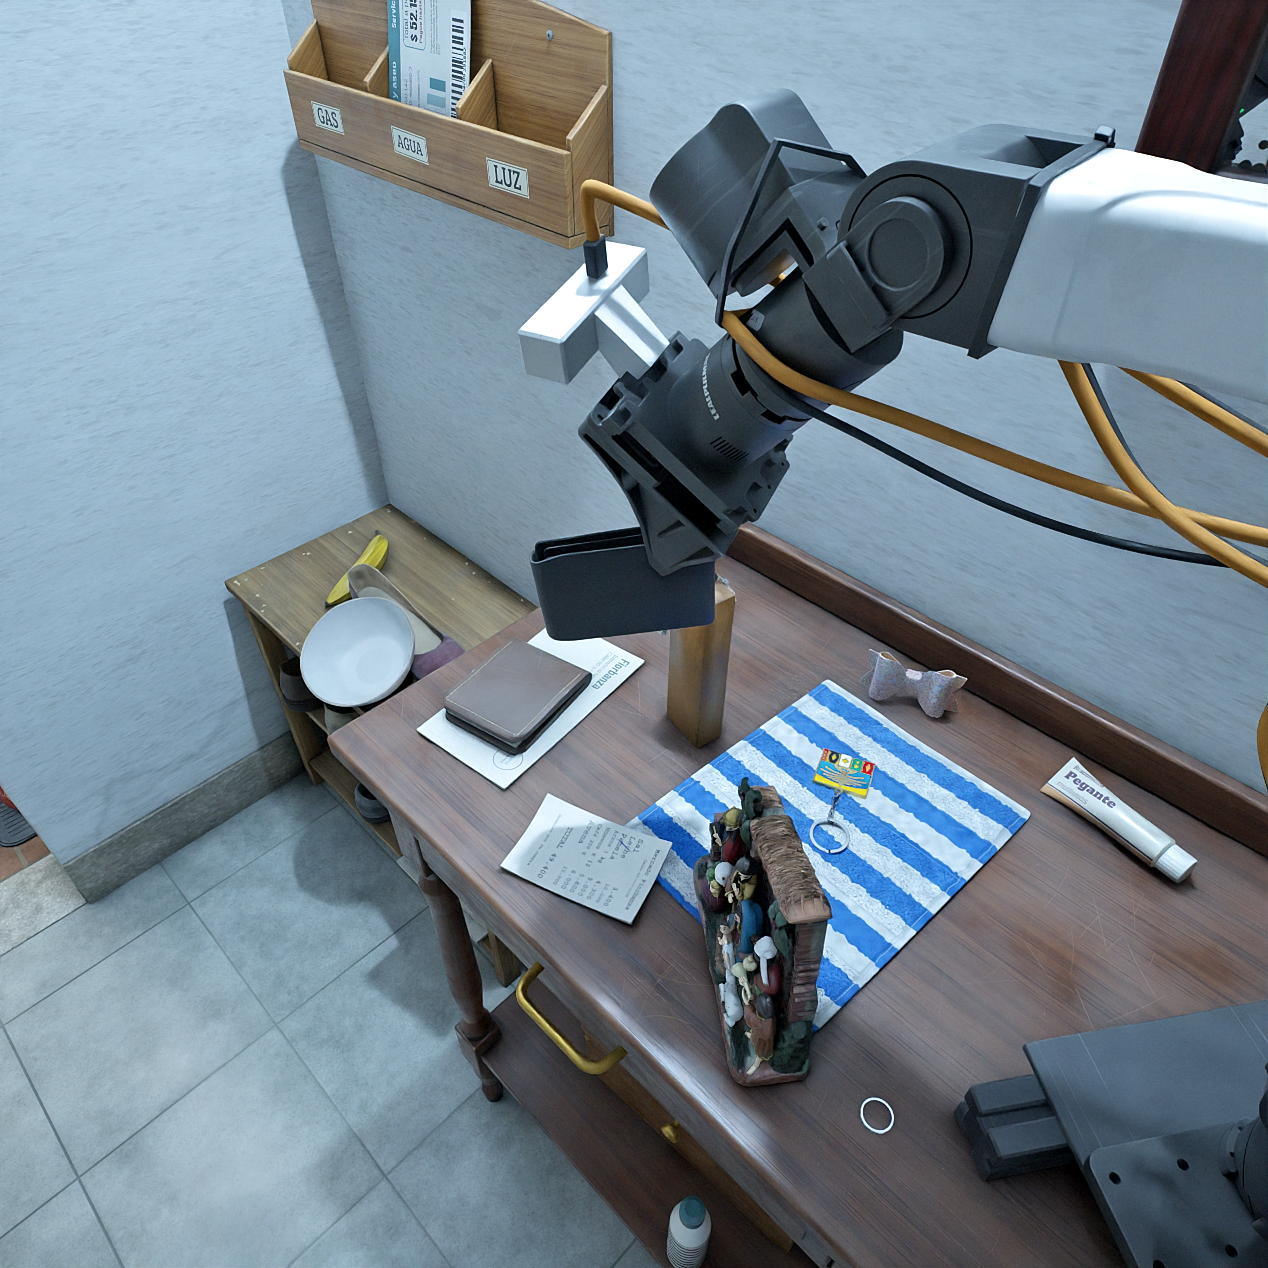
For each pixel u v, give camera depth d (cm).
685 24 72.3
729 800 72.0
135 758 147.2
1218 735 69.5
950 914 65.1
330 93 101.0
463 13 86.6
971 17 57.6
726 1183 100.5
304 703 147.4
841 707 79.5
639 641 86.4
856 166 36.4
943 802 72.0
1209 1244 45.3
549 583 54.7
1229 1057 53.1
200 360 123.6
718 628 67.9
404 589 139.0
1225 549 34.2
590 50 79.2
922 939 63.6
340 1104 130.5
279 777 171.5
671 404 44.5
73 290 108.6
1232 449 59.1
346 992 142.9
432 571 142.4
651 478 45.3
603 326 43.2
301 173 121.2
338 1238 118.2
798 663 84.3
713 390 41.7
